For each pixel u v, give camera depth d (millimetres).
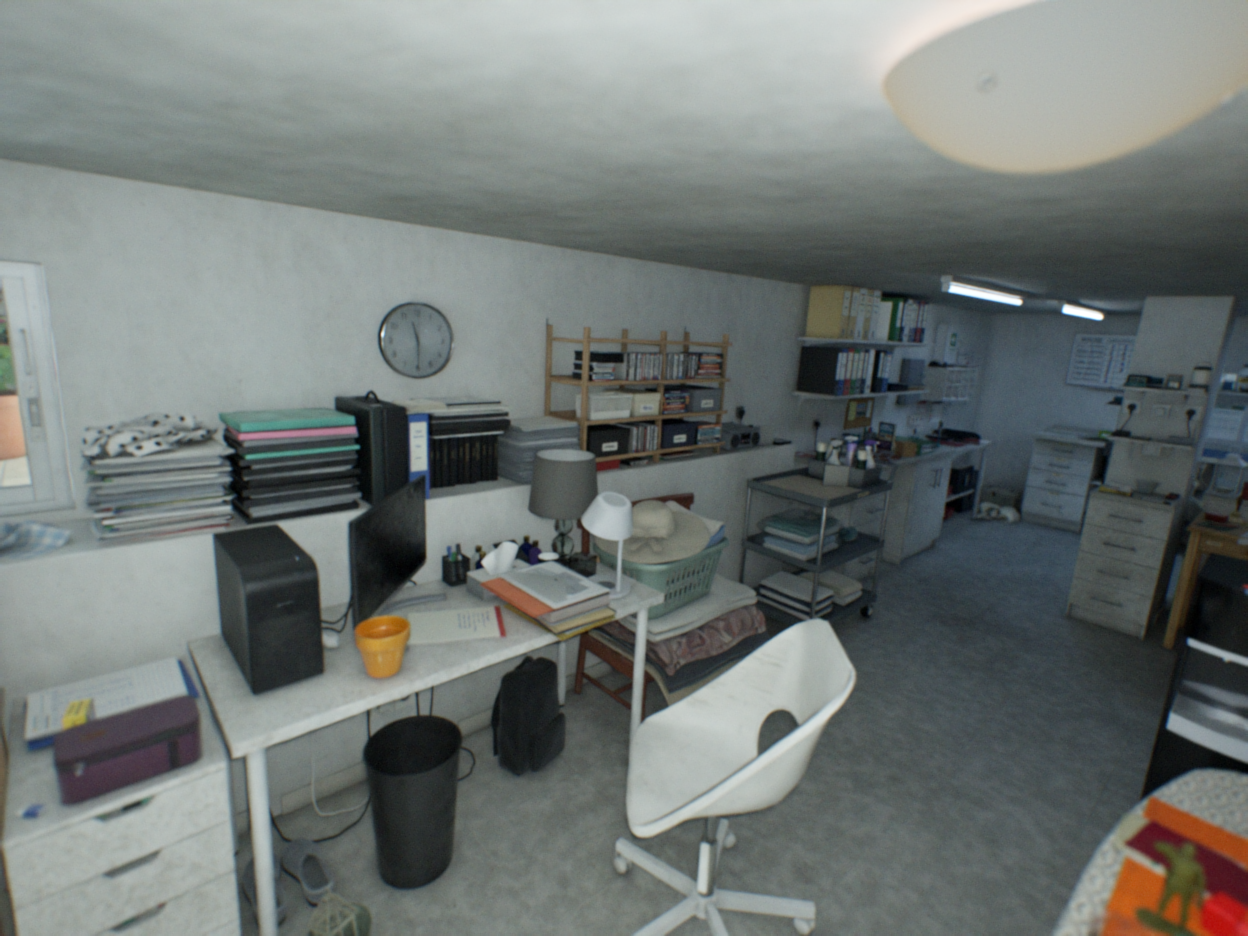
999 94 675
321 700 1589
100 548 1694
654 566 2438
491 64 878
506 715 2353
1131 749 2747
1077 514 5872
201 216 1980
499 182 1617
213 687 1621
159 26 818
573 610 2033
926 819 2278
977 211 1673
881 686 3135
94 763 1267
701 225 2107
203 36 841
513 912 1836
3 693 1560
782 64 829
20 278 1751
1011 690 3164
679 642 2590
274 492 1963
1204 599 1883
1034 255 2410
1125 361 5957
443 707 2512
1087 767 2612
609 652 2696
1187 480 3820
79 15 801
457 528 2400
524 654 2744
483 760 2460
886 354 4620
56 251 1776
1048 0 594
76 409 1868
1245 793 1247
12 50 928
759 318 4004
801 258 2852
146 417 1863
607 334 3183
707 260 3120
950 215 1741
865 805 2329
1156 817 1167
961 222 1833
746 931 1816
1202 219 1642
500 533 2538
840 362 4171
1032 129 697
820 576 3867
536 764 2350
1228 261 2332
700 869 1558
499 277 2715
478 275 2648
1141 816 1169
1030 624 3932
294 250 2171
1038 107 669
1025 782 2501
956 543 5457
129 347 1922
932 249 2383
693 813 1480
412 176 1602
